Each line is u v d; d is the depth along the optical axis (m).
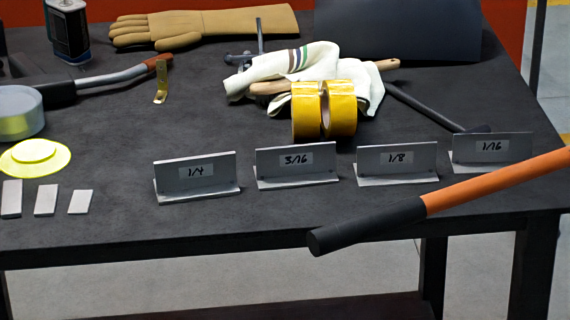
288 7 2.160
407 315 2.467
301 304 2.516
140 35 2.061
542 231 1.672
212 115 1.855
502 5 2.918
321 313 2.478
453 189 1.422
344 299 2.528
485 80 1.945
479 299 2.841
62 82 1.874
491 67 1.988
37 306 2.848
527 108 1.857
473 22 1.989
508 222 1.663
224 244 1.627
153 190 1.662
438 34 1.973
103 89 1.941
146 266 2.986
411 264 2.972
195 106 1.883
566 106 3.700
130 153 1.755
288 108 1.871
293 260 2.997
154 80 1.967
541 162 1.478
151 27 2.079
